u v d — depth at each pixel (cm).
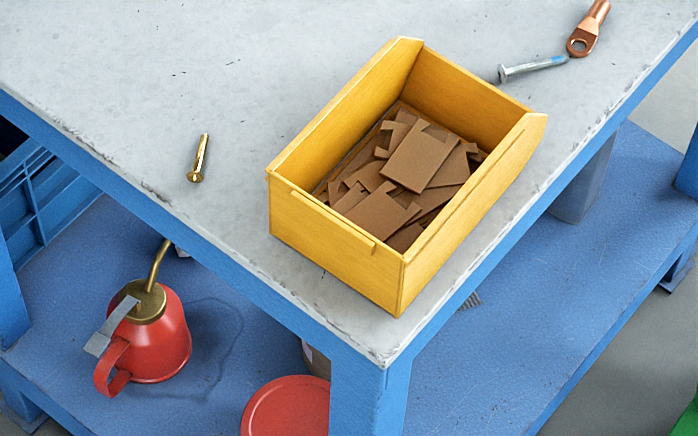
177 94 103.2
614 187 173.4
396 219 95.8
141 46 105.3
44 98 102.6
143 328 151.3
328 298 95.2
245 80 104.1
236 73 104.4
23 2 107.0
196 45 105.6
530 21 108.0
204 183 99.4
